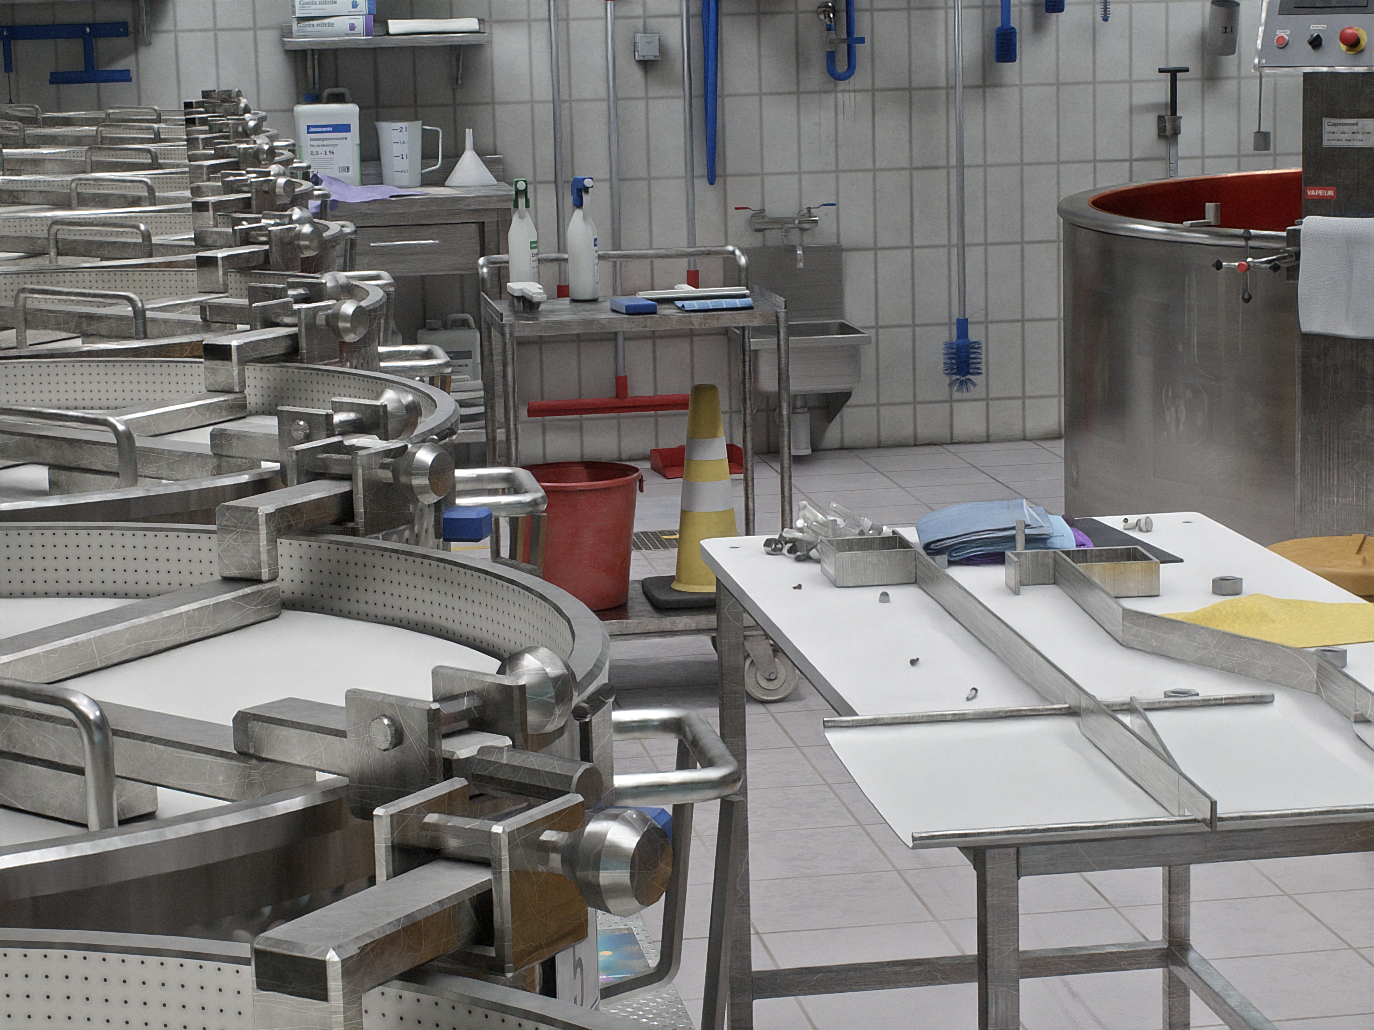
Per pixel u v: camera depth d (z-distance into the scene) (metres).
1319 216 6.814
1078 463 7.986
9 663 1.350
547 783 0.998
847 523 3.891
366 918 0.841
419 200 9.278
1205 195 8.952
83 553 1.571
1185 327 7.391
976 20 10.019
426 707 1.007
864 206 10.063
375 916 0.842
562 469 6.967
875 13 9.966
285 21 9.687
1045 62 10.077
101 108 9.645
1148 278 7.497
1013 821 2.634
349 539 1.512
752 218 10.007
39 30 9.566
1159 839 2.681
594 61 9.854
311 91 9.730
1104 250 7.689
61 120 6.009
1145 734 2.810
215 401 2.145
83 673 1.391
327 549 1.514
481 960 0.872
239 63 9.687
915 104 10.034
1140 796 2.706
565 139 9.880
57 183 4.258
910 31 9.993
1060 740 2.905
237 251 2.853
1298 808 2.579
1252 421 7.256
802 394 9.883
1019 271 10.177
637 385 10.046
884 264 10.105
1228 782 2.746
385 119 9.783
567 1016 0.820
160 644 1.431
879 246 10.092
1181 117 10.083
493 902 0.866
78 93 9.627
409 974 0.858
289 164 4.603
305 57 9.714
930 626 3.431
